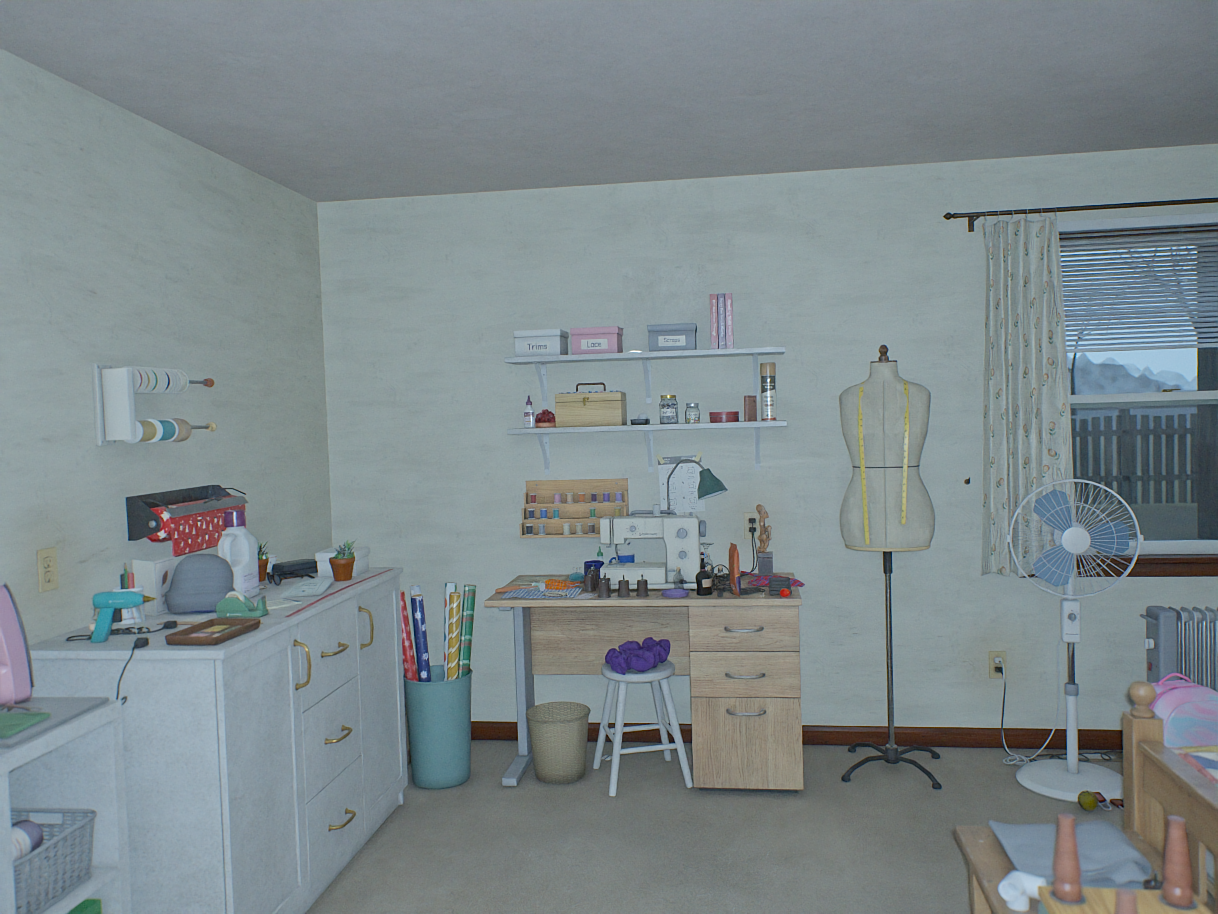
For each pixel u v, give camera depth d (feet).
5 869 6.642
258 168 12.557
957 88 10.249
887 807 11.727
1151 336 12.996
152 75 9.142
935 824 11.219
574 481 14.237
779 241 13.712
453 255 14.348
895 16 8.294
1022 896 6.343
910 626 13.728
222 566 9.729
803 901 9.568
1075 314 13.091
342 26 8.132
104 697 7.791
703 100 10.356
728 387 13.905
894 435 12.273
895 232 13.497
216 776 8.090
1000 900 6.484
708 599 12.054
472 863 10.599
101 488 9.547
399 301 14.492
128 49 8.502
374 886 10.155
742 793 12.281
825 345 13.697
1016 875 6.360
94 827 7.794
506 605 12.398
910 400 12.389
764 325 13.796
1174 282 12.879
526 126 11.082
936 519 13.610
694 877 10.122
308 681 9.318
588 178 13.617
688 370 13.970
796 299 13.719
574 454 14.251
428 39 8.462
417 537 14.632
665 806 11.952
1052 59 9.481
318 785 9.774
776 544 13.922
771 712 12.079
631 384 14.089
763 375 13.314
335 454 14.741
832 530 13.808
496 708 14.596
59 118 9.106
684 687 14.200
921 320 13.507
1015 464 13.119
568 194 14.078
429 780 12.733
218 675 8.050
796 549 13.888
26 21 7.873
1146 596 13.291
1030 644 13.524
